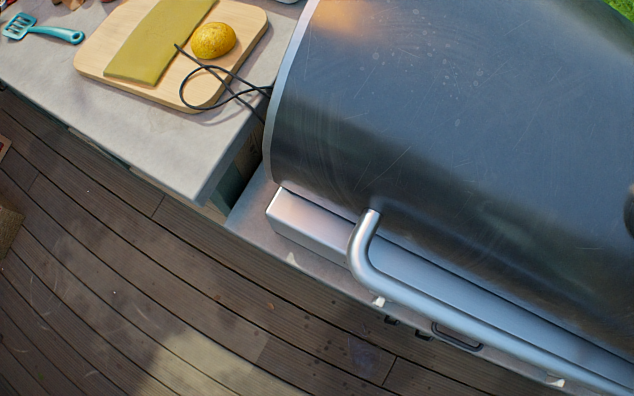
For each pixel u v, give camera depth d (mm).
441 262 337
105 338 1172
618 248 208
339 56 245
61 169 1428
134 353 1157
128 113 474
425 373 1133
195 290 1248
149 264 1280
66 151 1461
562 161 211
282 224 414
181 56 485
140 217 1346
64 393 1079
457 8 219
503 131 222
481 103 222
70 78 506
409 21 226
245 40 492
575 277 239
